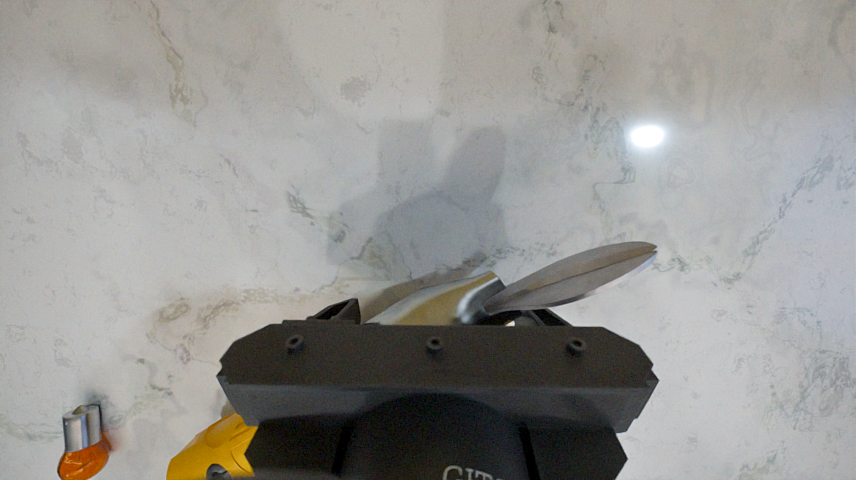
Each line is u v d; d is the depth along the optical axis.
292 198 0.177
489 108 0.171
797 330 0.193
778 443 0.206
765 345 0.195
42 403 0.195
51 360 0.190
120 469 0.202
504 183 0.177
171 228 0.179
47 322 0.186
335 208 0.178
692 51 0.167
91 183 0.174
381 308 0.188
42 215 0.176
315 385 0.071
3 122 0.168
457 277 0.185
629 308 0.190
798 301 0.190
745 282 0.188
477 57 0.167
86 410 0.187
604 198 0.179
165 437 0.199
